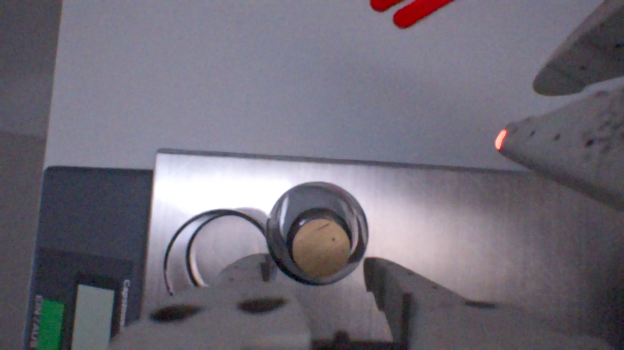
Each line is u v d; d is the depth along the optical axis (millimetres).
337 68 270
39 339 215
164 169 187
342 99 268
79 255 215
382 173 189
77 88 265
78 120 263
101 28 269
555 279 186
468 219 188
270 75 268
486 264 186
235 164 188
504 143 78
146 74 267
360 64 270
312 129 266
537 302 185
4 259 1088
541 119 66
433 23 274
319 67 269
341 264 85
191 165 187
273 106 266
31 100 1126
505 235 187
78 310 210
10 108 1123
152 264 183
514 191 189
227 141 264
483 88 270
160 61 267
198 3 271
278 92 267
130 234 204
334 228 86
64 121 263
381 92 269
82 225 217
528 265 186
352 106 267
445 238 187
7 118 1120
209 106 266
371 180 188
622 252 188
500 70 272
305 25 272
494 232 187
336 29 272
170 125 264
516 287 185
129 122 264
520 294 185
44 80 1132
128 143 262
